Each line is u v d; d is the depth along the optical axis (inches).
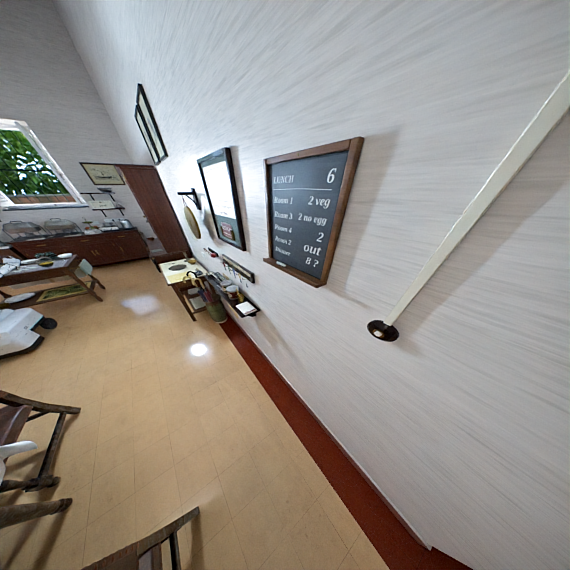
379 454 28.26
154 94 34.61
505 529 15.59
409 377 16.38
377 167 10.91
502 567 18.00
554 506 11.67
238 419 48.49
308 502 35.50
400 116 9.11
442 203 9.35
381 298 14.92
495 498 14.97
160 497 36.32
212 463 40.74
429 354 13.79
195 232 47.28
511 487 13.42
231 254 41.99
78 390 56.12
